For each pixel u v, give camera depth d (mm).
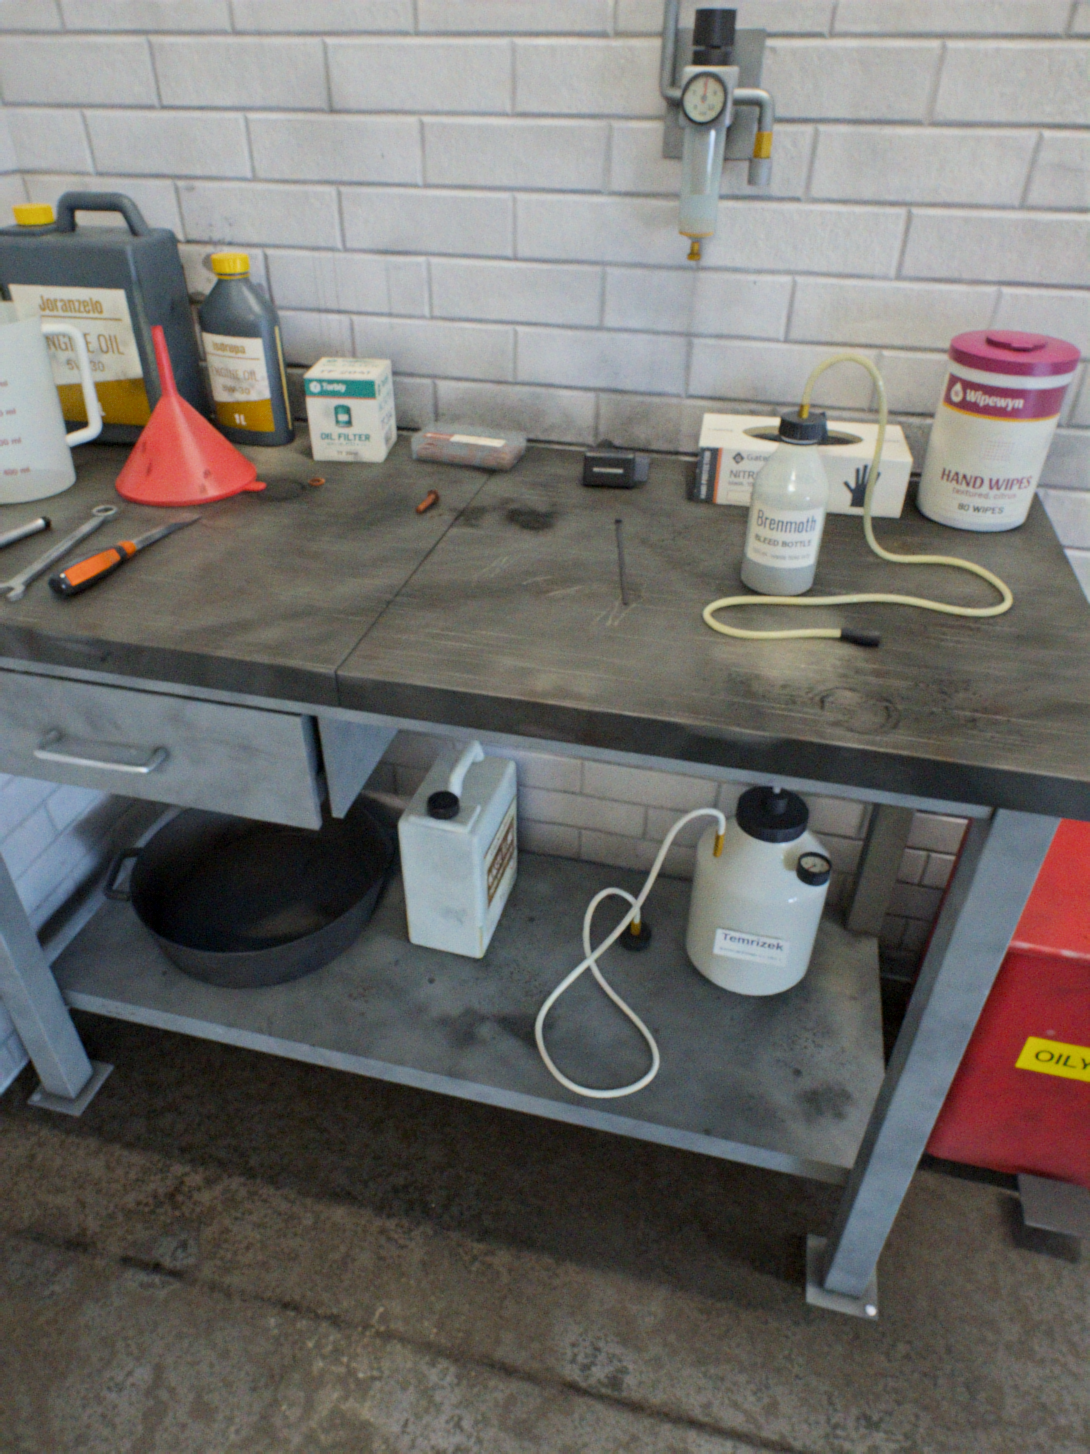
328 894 1575
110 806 1663
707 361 1196
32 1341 1214
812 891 1307
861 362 1154
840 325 1137
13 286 1185
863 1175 1112
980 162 1018
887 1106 1039
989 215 1041
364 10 1078
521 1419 1147
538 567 996
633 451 1167
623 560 1006
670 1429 1140
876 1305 1248
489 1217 1345
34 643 897
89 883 1637
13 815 1436
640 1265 1294
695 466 1239
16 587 939
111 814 1669
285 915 1537
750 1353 1207
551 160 1115
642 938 1482
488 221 1168
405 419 1336
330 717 926
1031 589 961
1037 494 1167
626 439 1275
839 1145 1222
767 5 988
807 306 1134
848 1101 1274
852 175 1052
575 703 789
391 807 1762
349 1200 1364
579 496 1154
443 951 1481
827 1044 1347
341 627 890
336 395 1201
